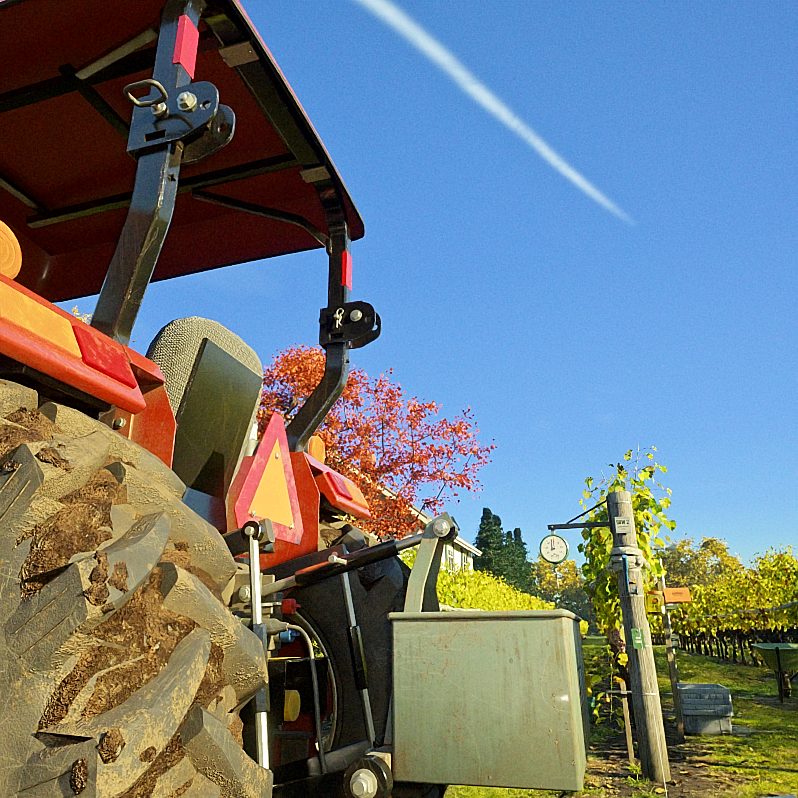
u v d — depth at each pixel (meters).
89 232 2.740
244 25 1.655
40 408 1.019
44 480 0.762
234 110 2.180
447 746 1.029
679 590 5.246
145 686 0.743
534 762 0.987
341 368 2.217
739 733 5.392
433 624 1.097
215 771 0.802
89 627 0.710
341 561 1.442
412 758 1.039
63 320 1.106
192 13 1.491
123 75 1.919
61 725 0.668
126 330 1.335
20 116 2.168
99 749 0.632
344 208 2.399
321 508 2.131
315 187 2.327
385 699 1.809
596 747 4.619
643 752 3.689
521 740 1.002
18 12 1.799
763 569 11.416
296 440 2.099
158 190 1.306
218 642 0.891
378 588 1.919
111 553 0.757
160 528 0.873
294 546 1.928
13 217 2.630
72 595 0.699
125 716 0.683
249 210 2.411
